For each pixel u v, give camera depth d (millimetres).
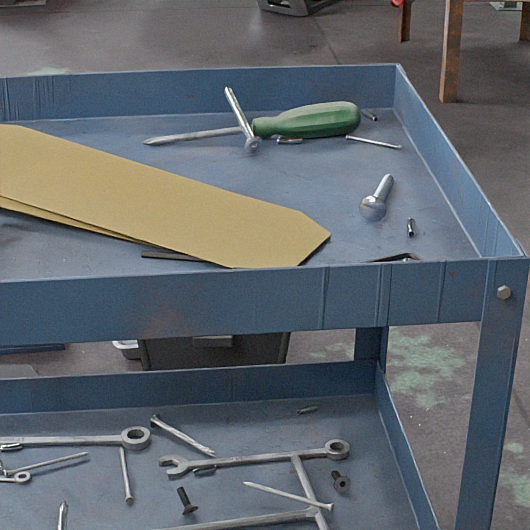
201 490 1167
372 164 1036
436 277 792
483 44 3836
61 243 898
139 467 1197
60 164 991
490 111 3296
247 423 1267
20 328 771
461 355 2193
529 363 2171
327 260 880
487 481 883
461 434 1978
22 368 2112
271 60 3638
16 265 867
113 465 1199
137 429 1239
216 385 1286
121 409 1285
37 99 1105
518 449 1942
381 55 3703
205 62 3614
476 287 800
